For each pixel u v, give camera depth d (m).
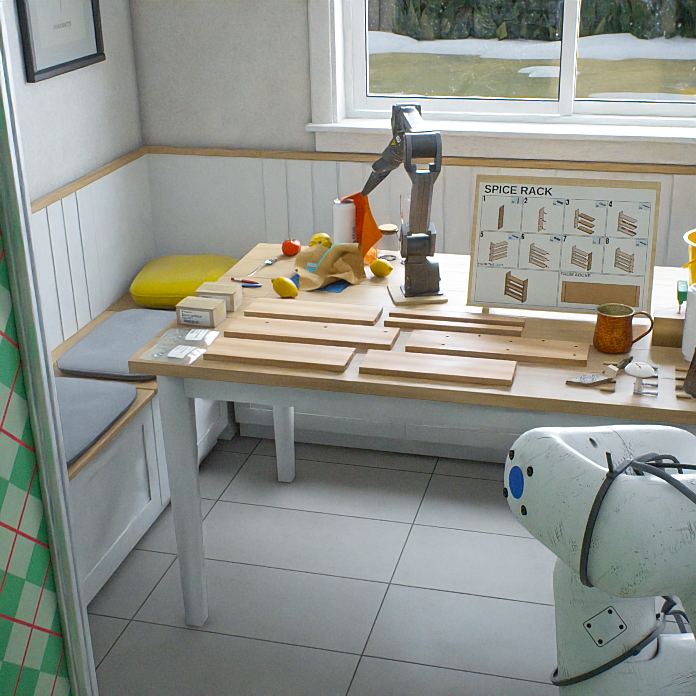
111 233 3.617
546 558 3.011
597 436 0.862
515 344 2.444
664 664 0.895
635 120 3.474
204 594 2.762
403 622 2.763
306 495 3.354
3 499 0.955
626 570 0.734
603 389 2.242
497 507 3.264
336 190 3.689
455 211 3.610
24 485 0.987
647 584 0.735
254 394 2.462
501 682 2.546
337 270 2.905
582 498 0.776
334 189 3.690
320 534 3.149
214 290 2.720
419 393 2.292
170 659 2.650
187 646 2.694
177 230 3.908
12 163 0.891
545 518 0.820
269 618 2.790
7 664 0.983
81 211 3.399
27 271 0.927
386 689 2.532
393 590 2.890
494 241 2.677
